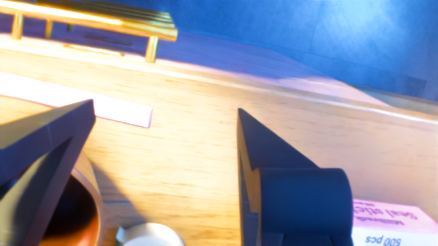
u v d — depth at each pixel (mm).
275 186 82
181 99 273
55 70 247
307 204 81
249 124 134
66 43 428
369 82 1313
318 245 78
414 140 328
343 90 559
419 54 1333
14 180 247
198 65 479
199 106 277
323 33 1232
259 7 1164
